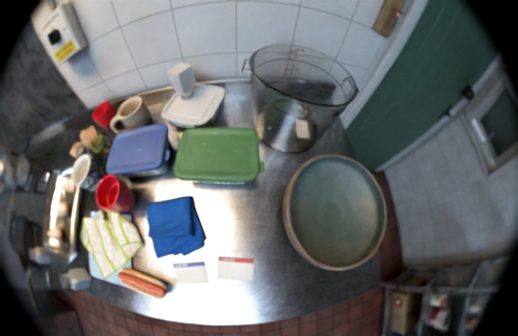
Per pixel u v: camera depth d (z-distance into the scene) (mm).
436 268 608
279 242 333
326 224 344
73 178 260
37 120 279
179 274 286
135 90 414
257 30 314
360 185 353
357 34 298
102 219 285
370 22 251
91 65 261
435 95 448
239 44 349
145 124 399
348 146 448
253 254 320
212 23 282
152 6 197
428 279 669
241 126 450
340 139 456
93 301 705
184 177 302
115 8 155
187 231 298
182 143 332
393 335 596
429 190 866
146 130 347
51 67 164
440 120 625
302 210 341
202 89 415
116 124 426
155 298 254
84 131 358
